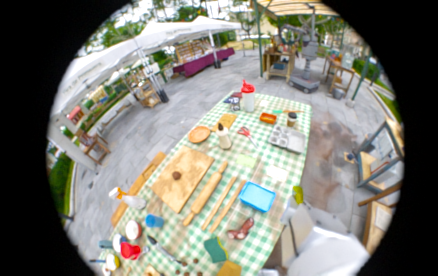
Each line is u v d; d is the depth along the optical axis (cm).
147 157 183.3
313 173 114.1
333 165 112.0
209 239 39.2
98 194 153.7
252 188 42.9
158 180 61.9
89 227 107.8
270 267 69.7
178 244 40.7
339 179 99.8
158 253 38.1
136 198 49.5
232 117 84.0
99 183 172.2
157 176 65.8
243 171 57.9
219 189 54.5
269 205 37.5
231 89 273.0
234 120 82.3
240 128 76.5
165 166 69.4
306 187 107.4
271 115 76.0
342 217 75.5
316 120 161.5
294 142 61.6
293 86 243.0
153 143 203.1
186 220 44.3
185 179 59.3
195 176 59.4
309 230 7.7
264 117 79.0
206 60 425.3
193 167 63.0
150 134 225.4
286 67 275.8
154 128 236.2
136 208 51.5
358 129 130.7
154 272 31.3
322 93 210.5
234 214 46.2
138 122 284.2
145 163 175.5
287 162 55.7
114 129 323.3
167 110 275.7
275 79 280.4
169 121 237.3
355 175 94.4
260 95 99.0
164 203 54.3
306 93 213.1
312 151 130.9
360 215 66.9
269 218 42.2
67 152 118.1
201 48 434.8
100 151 220.3
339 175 102.5
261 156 61.0
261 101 92.3
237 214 46.0
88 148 169.7
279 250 77.9
